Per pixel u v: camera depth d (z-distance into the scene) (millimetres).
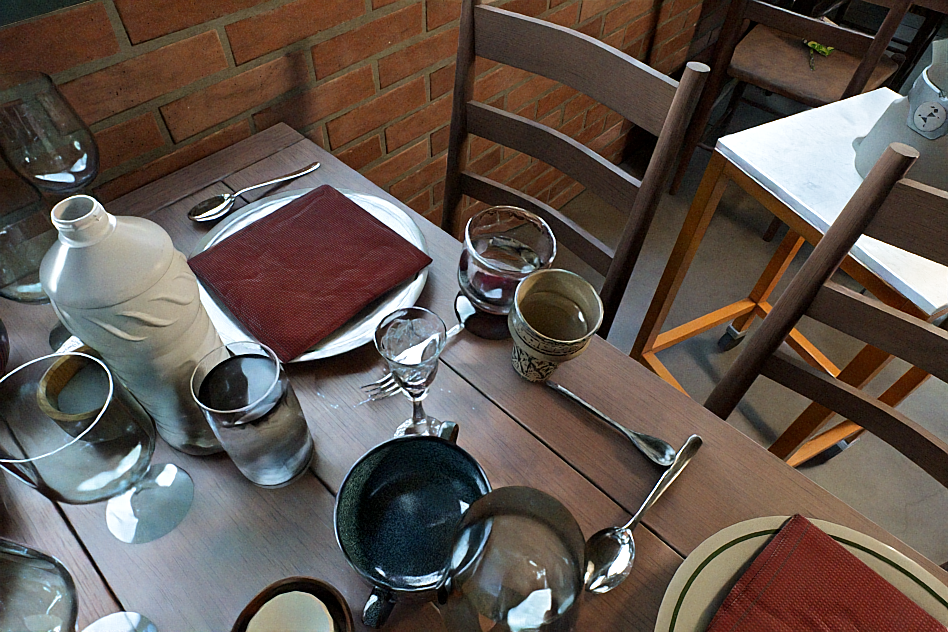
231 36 787
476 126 914
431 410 554
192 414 466
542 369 542
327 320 583
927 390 1481
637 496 505
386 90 1053
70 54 663
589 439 539
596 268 899
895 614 420
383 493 488
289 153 810
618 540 473
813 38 1410
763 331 738
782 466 526
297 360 557
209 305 604
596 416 554
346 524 441
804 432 920
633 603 450
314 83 930
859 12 2937
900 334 642
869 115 930
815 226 781
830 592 430
